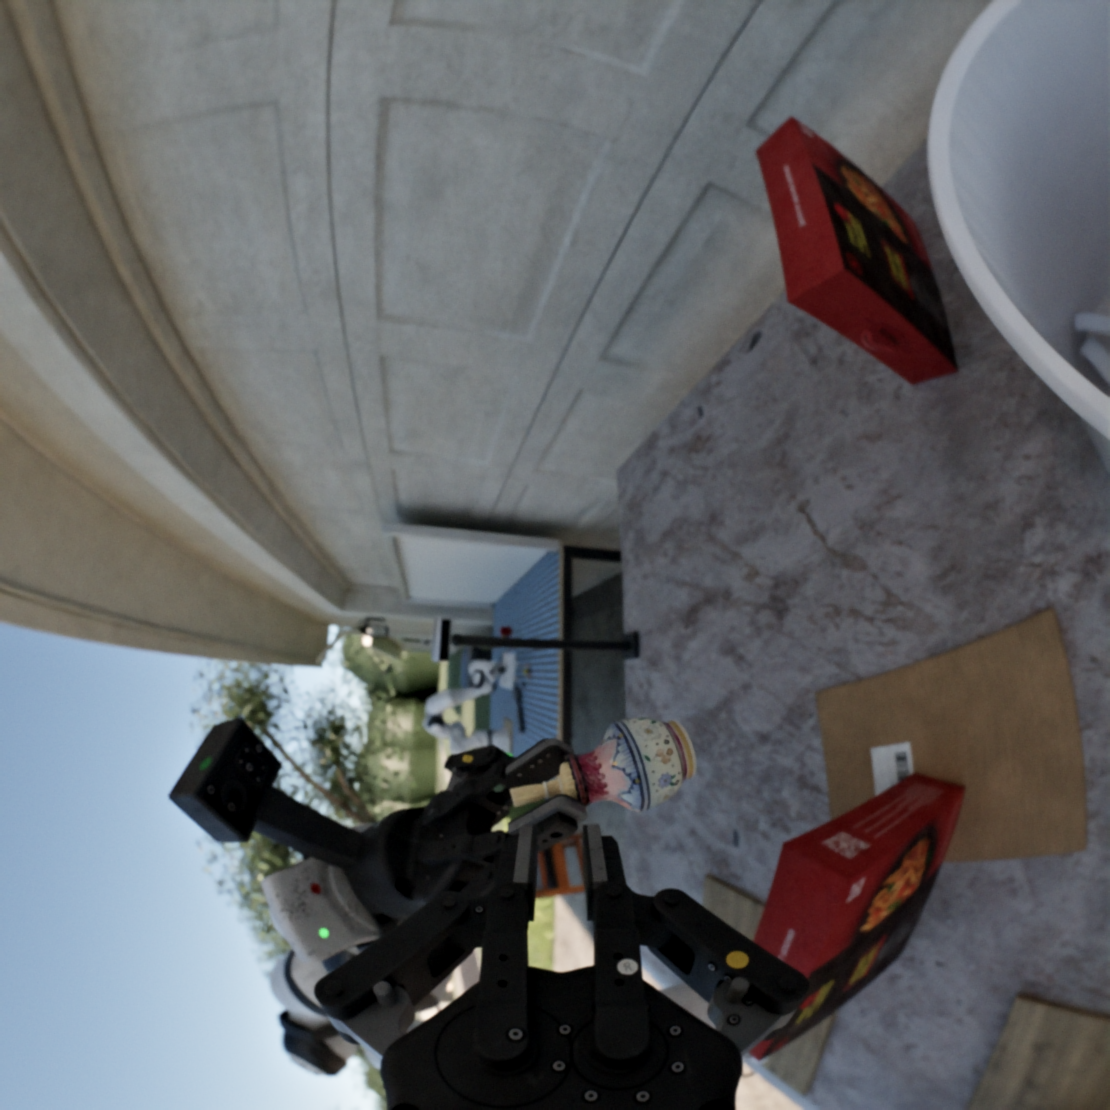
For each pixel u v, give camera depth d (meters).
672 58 0.279
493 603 3.587
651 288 0.721
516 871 0.119
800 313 0.468
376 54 0.261
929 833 0.189
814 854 0.192
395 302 0.749
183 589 1.761
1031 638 0.186
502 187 0.512
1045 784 0.138
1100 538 0.129
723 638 0.614
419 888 0.185
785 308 0.496
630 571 0.956
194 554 1.811
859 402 0.388
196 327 0.690
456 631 4.859
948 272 0.239
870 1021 0.171
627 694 0.902
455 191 0.514
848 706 0.372
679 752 0.189
